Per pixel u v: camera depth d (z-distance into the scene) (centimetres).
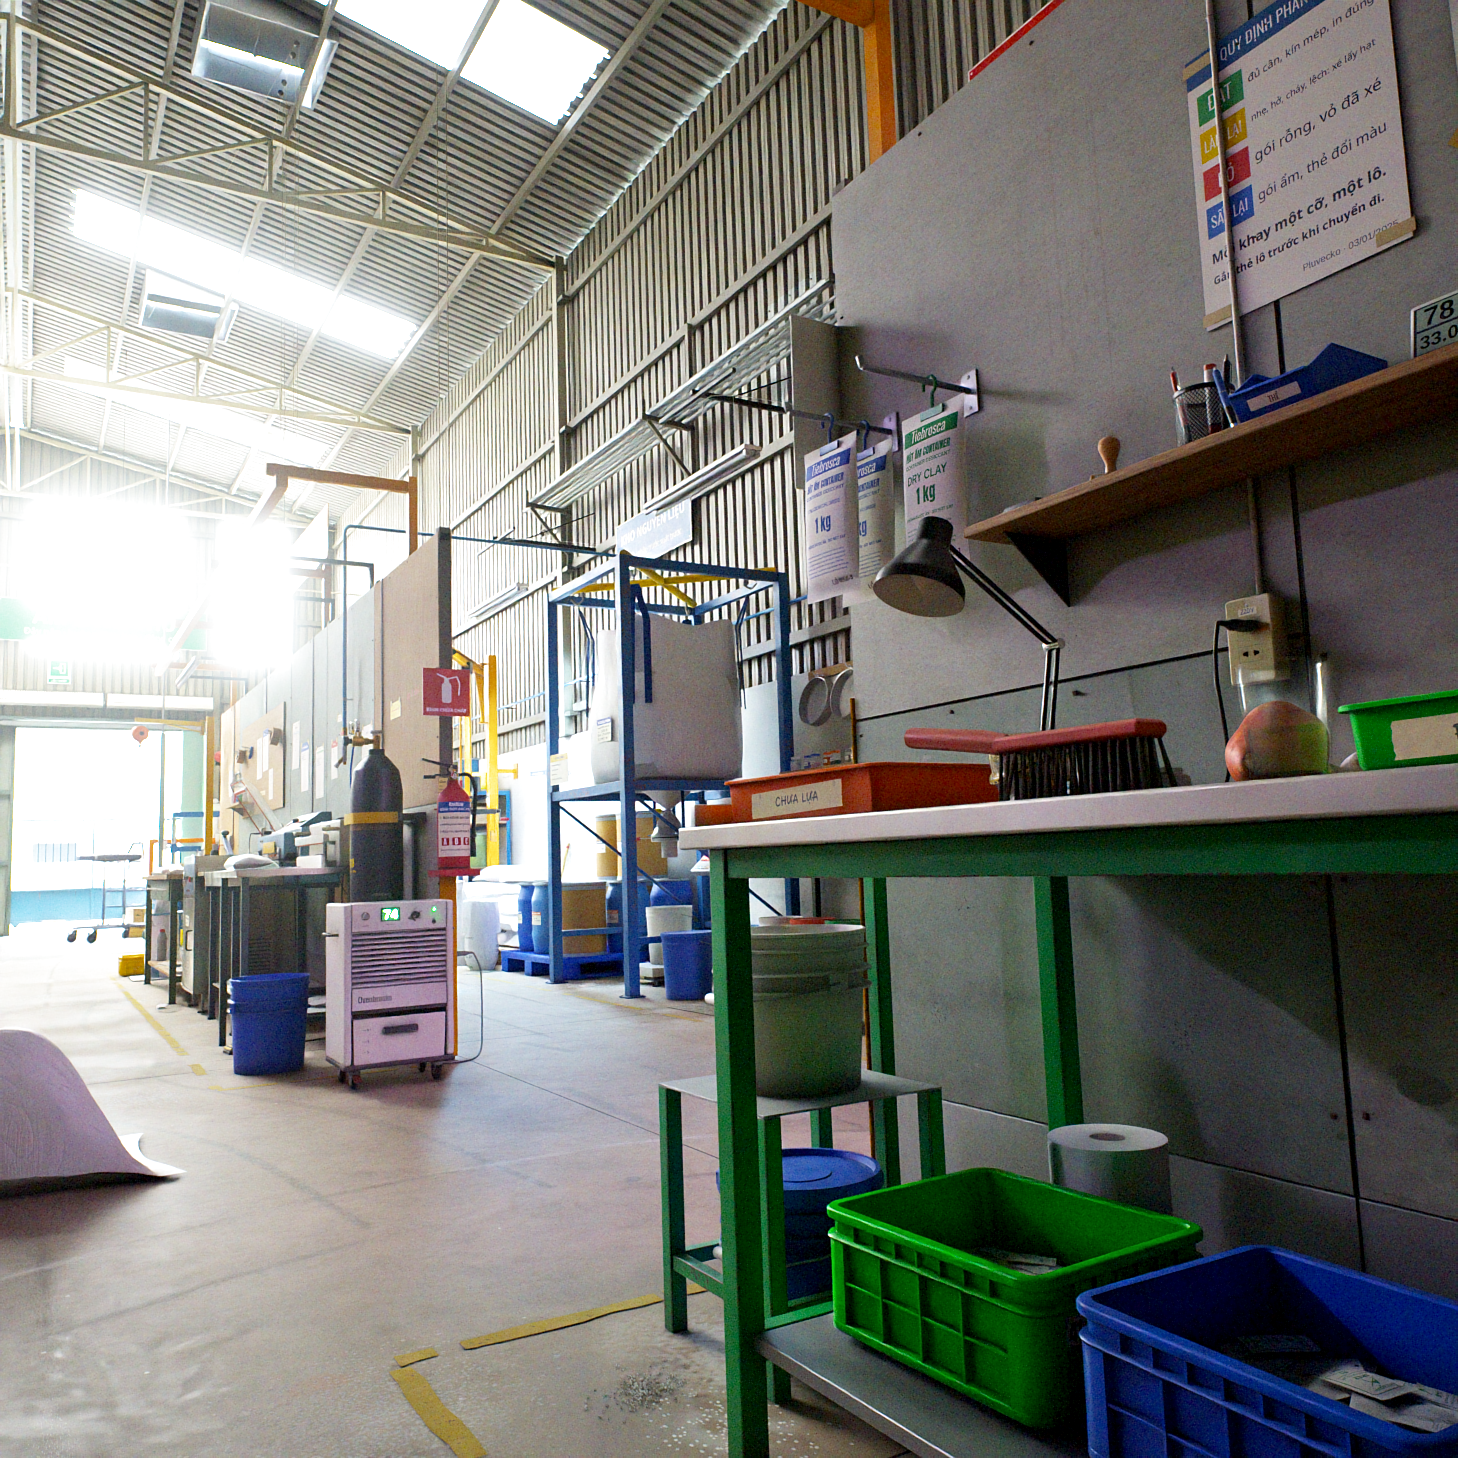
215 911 652.4
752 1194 153.0
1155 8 182.8
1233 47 170.1
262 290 1292.1
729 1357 151.7
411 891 518.9
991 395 211.8
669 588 800.8
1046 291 200.9
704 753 738.7
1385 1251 146.8
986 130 214.9
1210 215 172.7
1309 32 159.9
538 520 1087.9
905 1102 226.8
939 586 177.8
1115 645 186.0
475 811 483.9
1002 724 207.1
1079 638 192.5
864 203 246.2
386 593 569.6
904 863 125.1
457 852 473.1
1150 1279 121.7
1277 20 164.2
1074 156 196.3
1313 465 158.0
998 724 208.0
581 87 926.5
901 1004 228.7
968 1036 212.3
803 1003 185.6
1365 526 151.6
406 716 533.5
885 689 235.7
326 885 607.4
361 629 610.7
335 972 430.9
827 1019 186.6
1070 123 197.3
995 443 210.6
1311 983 156.2
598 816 912.3
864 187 246.4
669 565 724.8
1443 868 77.6
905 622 230.9
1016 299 207.1
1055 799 102.4
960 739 118.7
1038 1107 197.3
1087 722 190.5
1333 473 155.6
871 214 244.0
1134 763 103.3
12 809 1718.2
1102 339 190.0
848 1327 146.4
